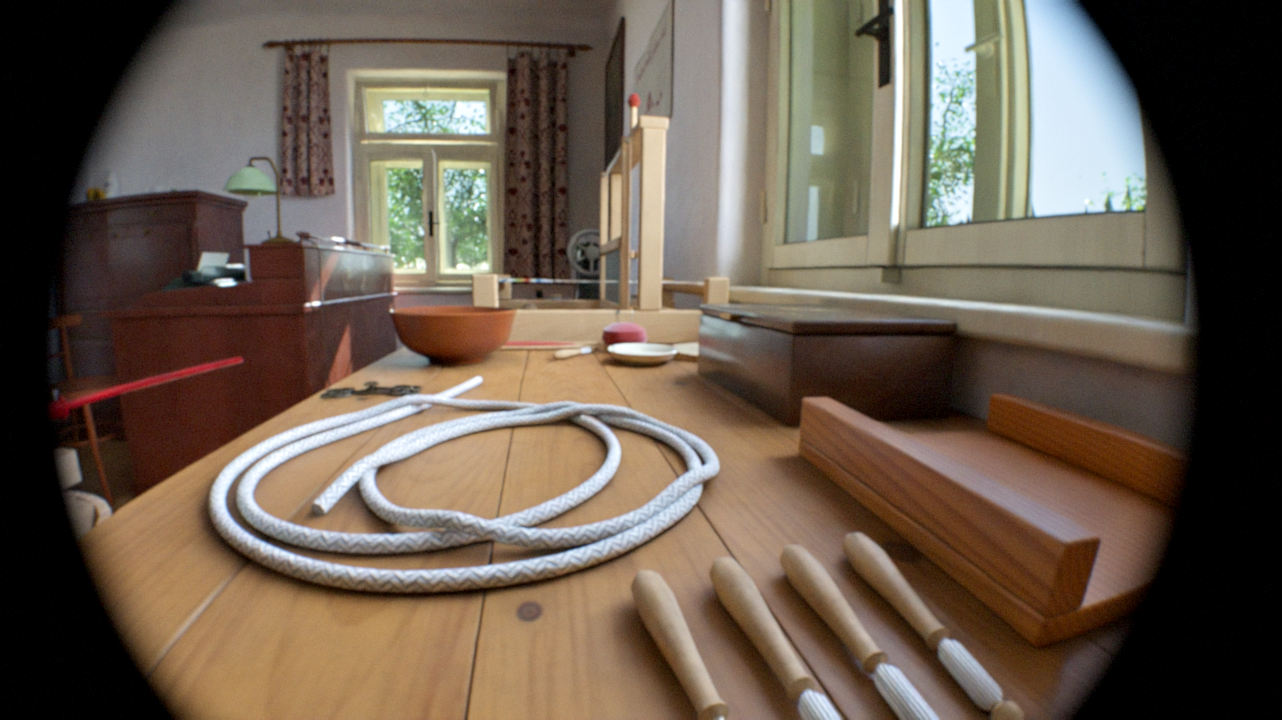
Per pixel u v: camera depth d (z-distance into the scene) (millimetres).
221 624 152
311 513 239
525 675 144
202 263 1709
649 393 512
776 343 418
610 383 557
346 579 178
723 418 424
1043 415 299
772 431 389
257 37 2527
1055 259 438
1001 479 259
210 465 290
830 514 250
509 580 186
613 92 2555
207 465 290
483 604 178
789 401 399
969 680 127
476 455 328
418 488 275
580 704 133
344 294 2032
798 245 946
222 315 1628
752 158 1100
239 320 1641
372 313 2414
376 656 147
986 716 120
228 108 2567
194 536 206
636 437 370
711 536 229
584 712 130
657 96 1630
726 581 174
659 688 140
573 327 864
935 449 311
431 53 2712
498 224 3029
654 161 841
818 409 310
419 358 707
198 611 158
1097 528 197
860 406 410
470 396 489
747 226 1123
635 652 155
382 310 2573
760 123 1090
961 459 292
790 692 130
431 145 2894
